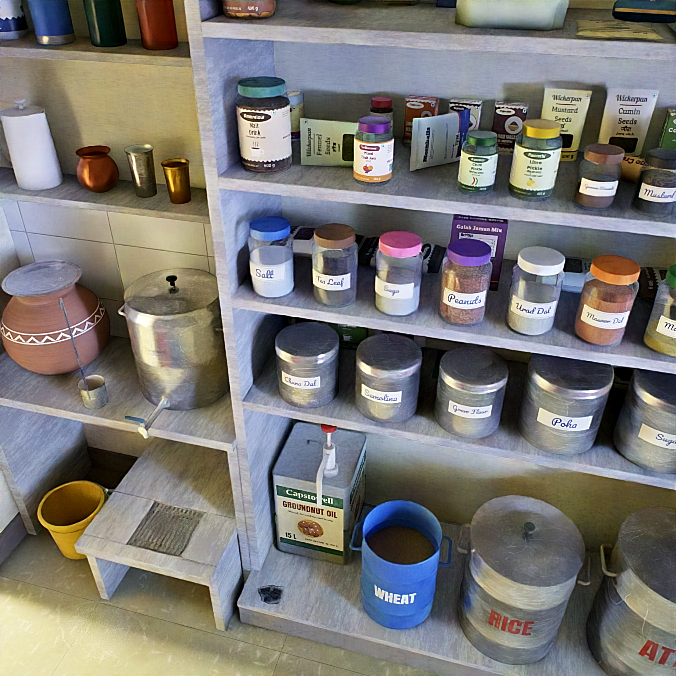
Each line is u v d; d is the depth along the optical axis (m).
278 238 1.356
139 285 1.727
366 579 1.798
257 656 1.886
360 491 2.042
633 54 0.974
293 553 2.052
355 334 1.758
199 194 1.677
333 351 1.522
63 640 1.926
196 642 1.921
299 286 1.479
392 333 1.712
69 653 1.893
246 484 1.783
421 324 1.347
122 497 1.997
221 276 1.414
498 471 1.984
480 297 1.300
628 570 1.554
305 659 1.879
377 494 2.186
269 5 1.132
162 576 2.109
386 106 1.388
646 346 1.281
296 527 1.975
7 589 2.069
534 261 1.235
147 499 1.991
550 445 1.439
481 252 1.267
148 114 1.640
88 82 1.636
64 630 1.953
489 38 1.014
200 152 1.659
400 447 2.039
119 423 1.755
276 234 1.349
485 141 1.135
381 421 1.533
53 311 1.773
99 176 1.632
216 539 1.866
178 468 2.099
